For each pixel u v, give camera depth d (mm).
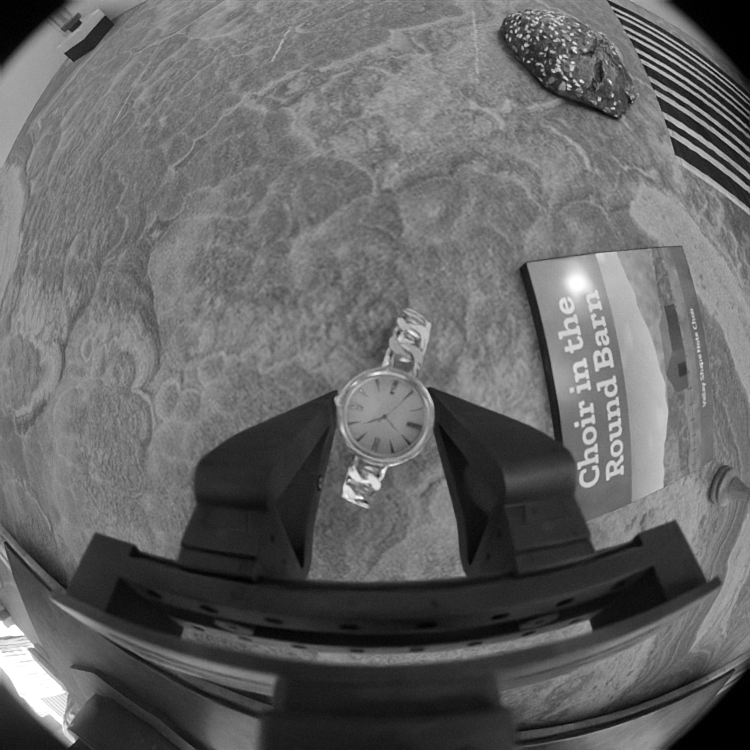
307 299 174
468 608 51
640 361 144
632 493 144
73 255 197
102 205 194
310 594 55
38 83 209
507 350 163
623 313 145
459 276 165
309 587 59
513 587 53
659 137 145
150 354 186
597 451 147
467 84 162
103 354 191
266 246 176
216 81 183
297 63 175
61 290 199
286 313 175
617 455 145
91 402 193
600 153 153
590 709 150
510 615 52
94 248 194
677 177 144
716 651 128
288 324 175
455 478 110
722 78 117
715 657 127
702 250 144
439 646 64
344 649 66
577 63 123
